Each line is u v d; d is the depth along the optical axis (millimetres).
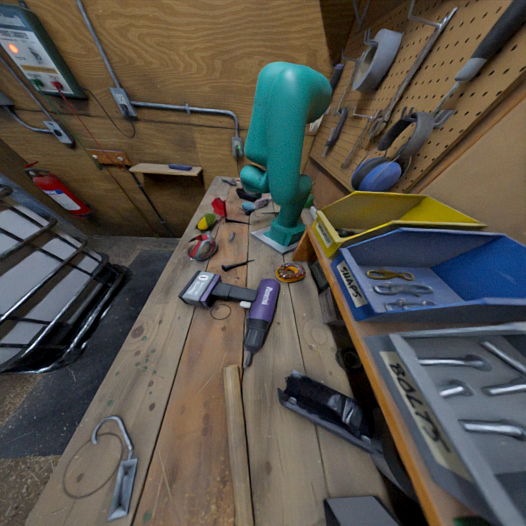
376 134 453
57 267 886
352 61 608
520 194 230
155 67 766
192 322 400
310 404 284
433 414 137
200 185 1315
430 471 138
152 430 266
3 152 1079
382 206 361
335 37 699
